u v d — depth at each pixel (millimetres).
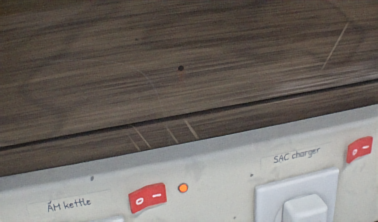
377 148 441
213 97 404
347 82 436
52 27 342
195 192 401
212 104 406
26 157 380
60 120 375
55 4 336
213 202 411
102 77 370
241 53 394
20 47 342
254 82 409
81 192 372
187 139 414
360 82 448
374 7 410
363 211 473
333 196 437
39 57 349
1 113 358
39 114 368
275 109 426
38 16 336
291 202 415
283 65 409
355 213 471
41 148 380
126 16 355
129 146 402
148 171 380
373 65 437
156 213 400
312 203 411
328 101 439
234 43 388
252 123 425
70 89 367
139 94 384
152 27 364
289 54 406
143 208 386
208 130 416
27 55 346
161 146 410
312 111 438
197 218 414
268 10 384
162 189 386
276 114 429
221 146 400
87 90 371
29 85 356
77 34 350
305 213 401
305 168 424
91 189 373
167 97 392
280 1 383
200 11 369
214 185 404
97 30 353
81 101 373
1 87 350
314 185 424
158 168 382
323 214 406
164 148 403
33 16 335
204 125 413
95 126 385
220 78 398
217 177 401
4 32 333
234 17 379
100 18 350
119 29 358
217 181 403
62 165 392
